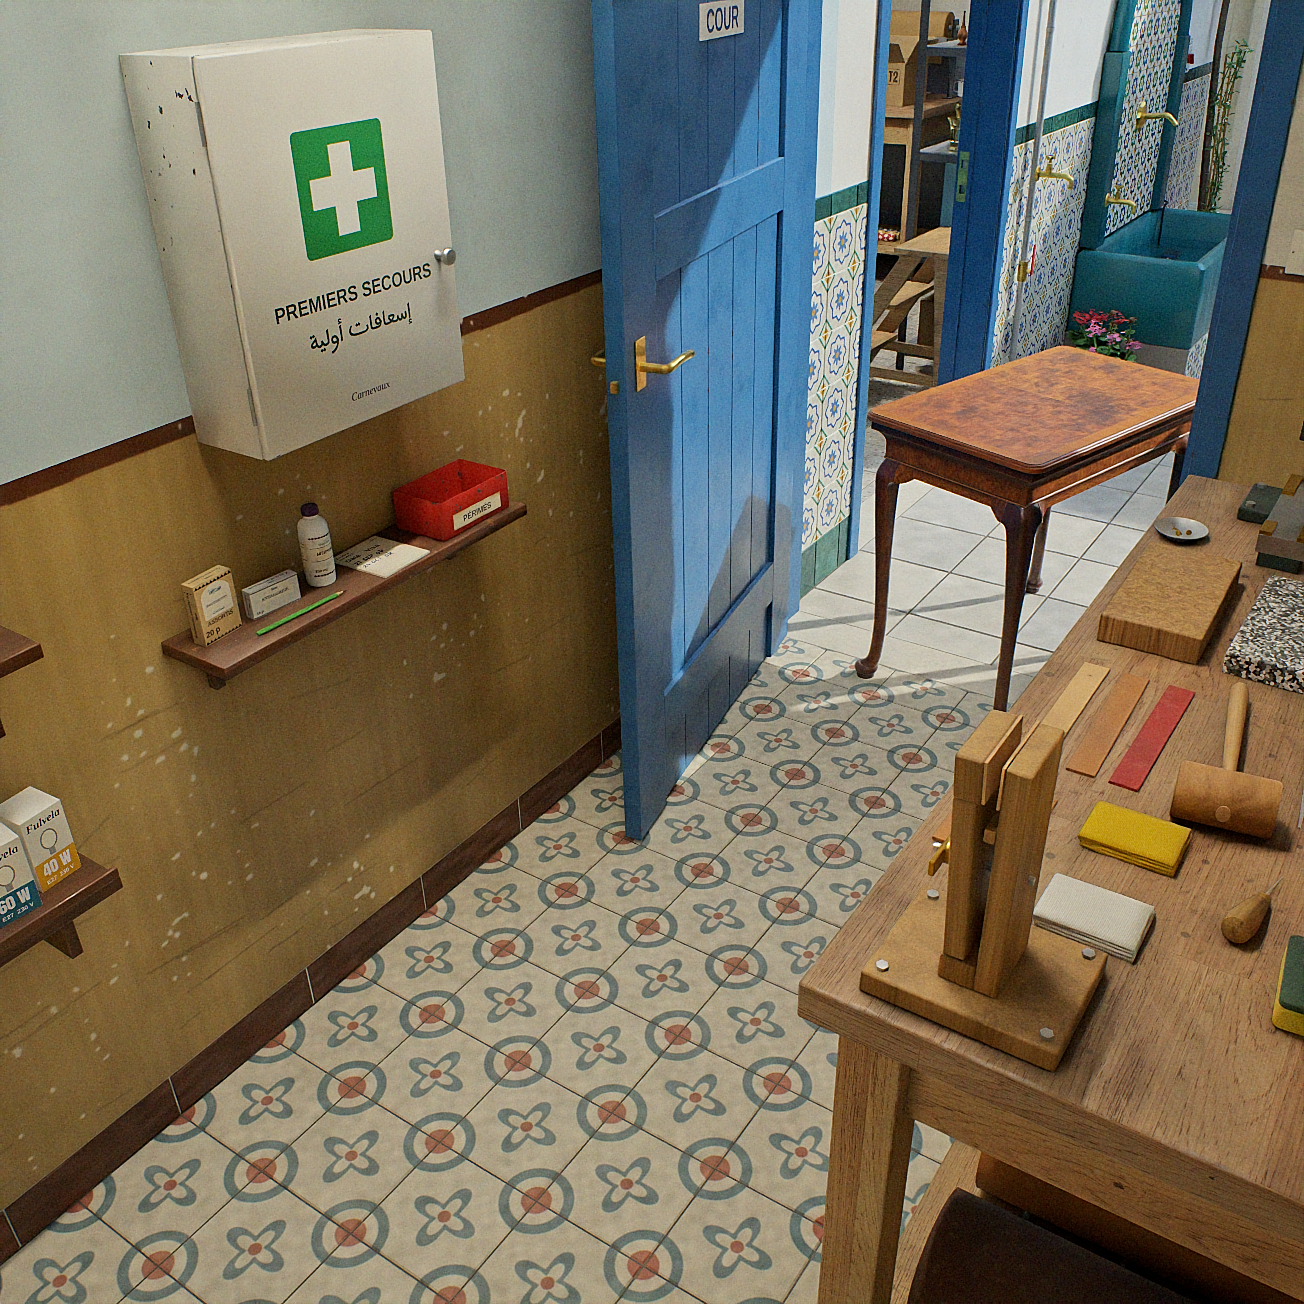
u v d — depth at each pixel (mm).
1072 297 5046
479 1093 2093
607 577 2723
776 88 2585
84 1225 1882
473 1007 2263
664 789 2726
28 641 1481
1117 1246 1544
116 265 1567
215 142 1471
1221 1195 959
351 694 2144
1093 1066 1036
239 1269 1817
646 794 2629
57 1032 1807
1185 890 1222
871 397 5121
